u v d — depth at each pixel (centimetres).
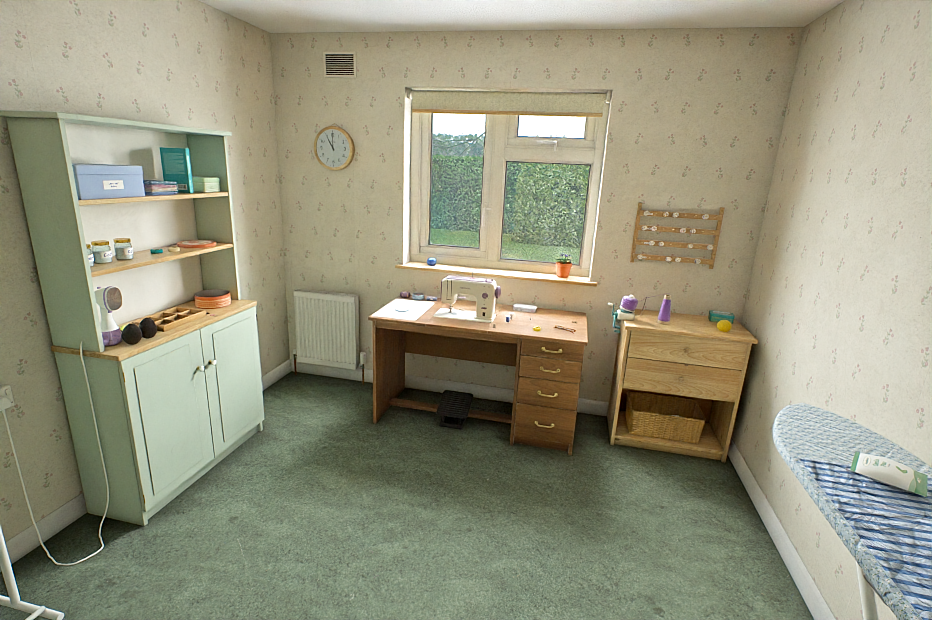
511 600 191.2
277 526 224.1
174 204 256.1
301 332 367.2
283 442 290.6
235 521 225.9
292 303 373.9
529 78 295.0
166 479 227.3
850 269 192.5
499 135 320.5
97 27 210.1
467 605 188.2
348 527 225.5
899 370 158.9
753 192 284.6
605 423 330.1
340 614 182.0
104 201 194.1
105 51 214.7
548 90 301.6
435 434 306.9
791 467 134.1
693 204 293.4
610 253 311.7
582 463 283.5
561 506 246.3
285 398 344.1
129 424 206.0
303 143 337.8
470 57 299.3
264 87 322.7
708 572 209.3
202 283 281.6
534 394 284.3
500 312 314.6
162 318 241.4
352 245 350.0
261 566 201.7
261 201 332.1
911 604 89.1
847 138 204.8
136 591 187.6
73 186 181.1
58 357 204.5
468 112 311.2
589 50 284.0
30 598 182.6
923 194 156.4
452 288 297.3
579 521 236.3
